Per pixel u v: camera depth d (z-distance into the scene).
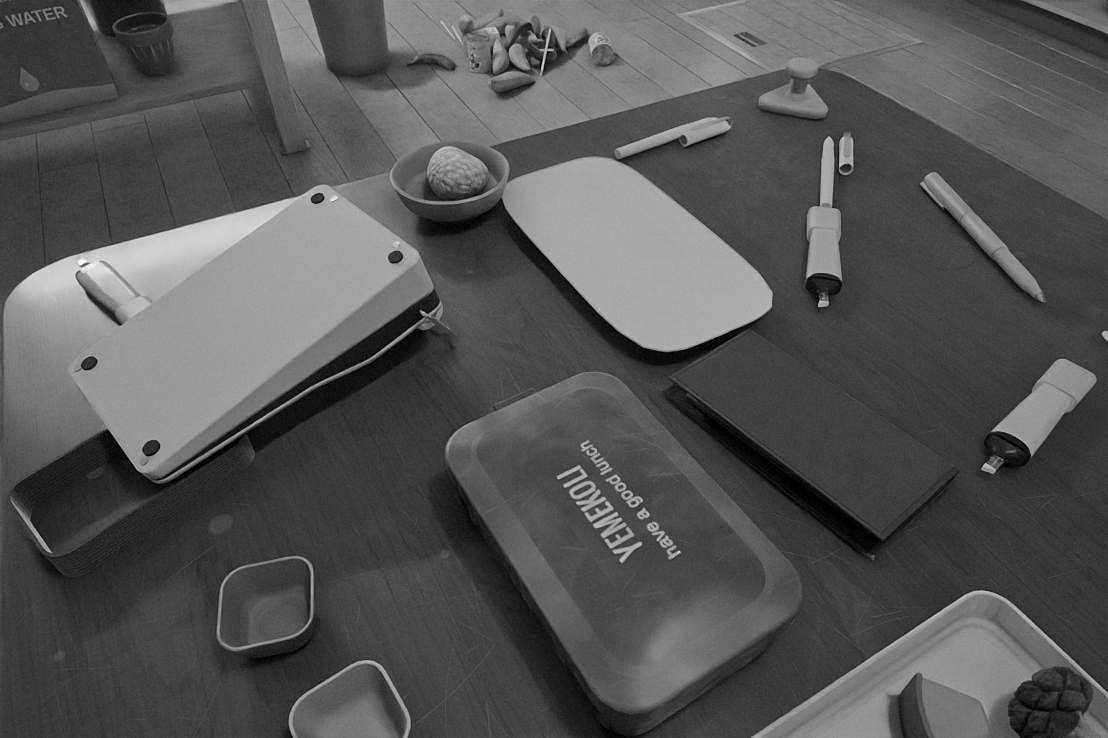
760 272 0.617
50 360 0.552
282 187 2.094
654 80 2.538
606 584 0.364
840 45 2.724
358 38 2.484
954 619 0.397
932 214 0.673
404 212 0.681
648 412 0.447
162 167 2.172
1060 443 0.491
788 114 0.802
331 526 0.451
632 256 0.619
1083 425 0.501
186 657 0.396
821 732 0.364
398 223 0.669
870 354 0.549
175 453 0.432
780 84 0.854
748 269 0.594
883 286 0.603
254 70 2.084
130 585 0.425
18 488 0.448
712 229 0.659
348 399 0.523
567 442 0.425
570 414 0.440
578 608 0.358
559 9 2.982
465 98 2.457
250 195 2.067
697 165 0.734
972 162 0.733
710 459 0.484
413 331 0.571
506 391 0.527
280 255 0.513
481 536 0.445
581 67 2.612
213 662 0.394
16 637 0.404
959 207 0.658
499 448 0.424
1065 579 0.423
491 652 0.396
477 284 0.609
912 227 0.659
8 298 0.601
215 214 2.004
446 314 0.584
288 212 0.537
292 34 2.831
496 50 2.604
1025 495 0.463
